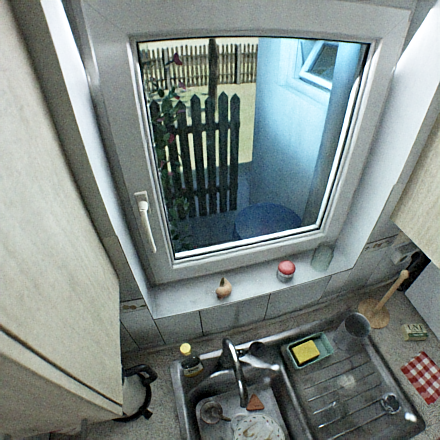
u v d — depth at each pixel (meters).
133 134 0.514
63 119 0.349
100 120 0.493
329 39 0.498
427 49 0.484
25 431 0.323
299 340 0.898
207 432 0.821
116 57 0.409
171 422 0.727
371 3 0.449
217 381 0.831
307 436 0.688
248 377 0.882
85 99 0.415
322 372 0.850
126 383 0.656
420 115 0.544
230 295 0.858
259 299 0.870
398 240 0.897
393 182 0.676
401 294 1.074
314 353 0.857
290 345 0.891
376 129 0.694
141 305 0.711
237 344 0.940
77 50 0.384
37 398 0.241
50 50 0.286
